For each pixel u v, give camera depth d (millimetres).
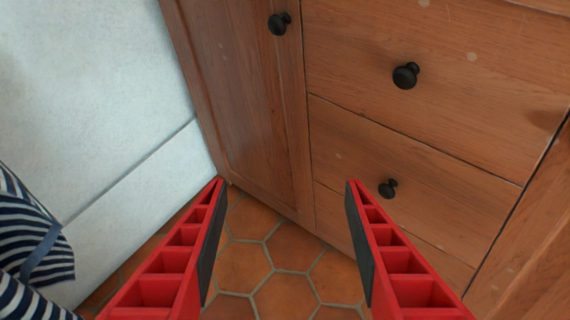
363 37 589
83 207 1034
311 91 742
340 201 933
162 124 1125
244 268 1178
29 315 504
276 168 1029
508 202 619
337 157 826
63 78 852
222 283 1156
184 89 1133
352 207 147
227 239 1242
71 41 832
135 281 107
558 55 440
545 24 428
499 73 495
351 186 158
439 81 556
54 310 541
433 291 108
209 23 806
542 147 523
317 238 1217
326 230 1077
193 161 1277
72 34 827
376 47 586
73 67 858
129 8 900
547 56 448
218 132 1118
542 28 433
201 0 774
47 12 773
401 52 564
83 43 853
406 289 109
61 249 623
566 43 427
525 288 735
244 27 746
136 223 1195
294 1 627
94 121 953
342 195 913
